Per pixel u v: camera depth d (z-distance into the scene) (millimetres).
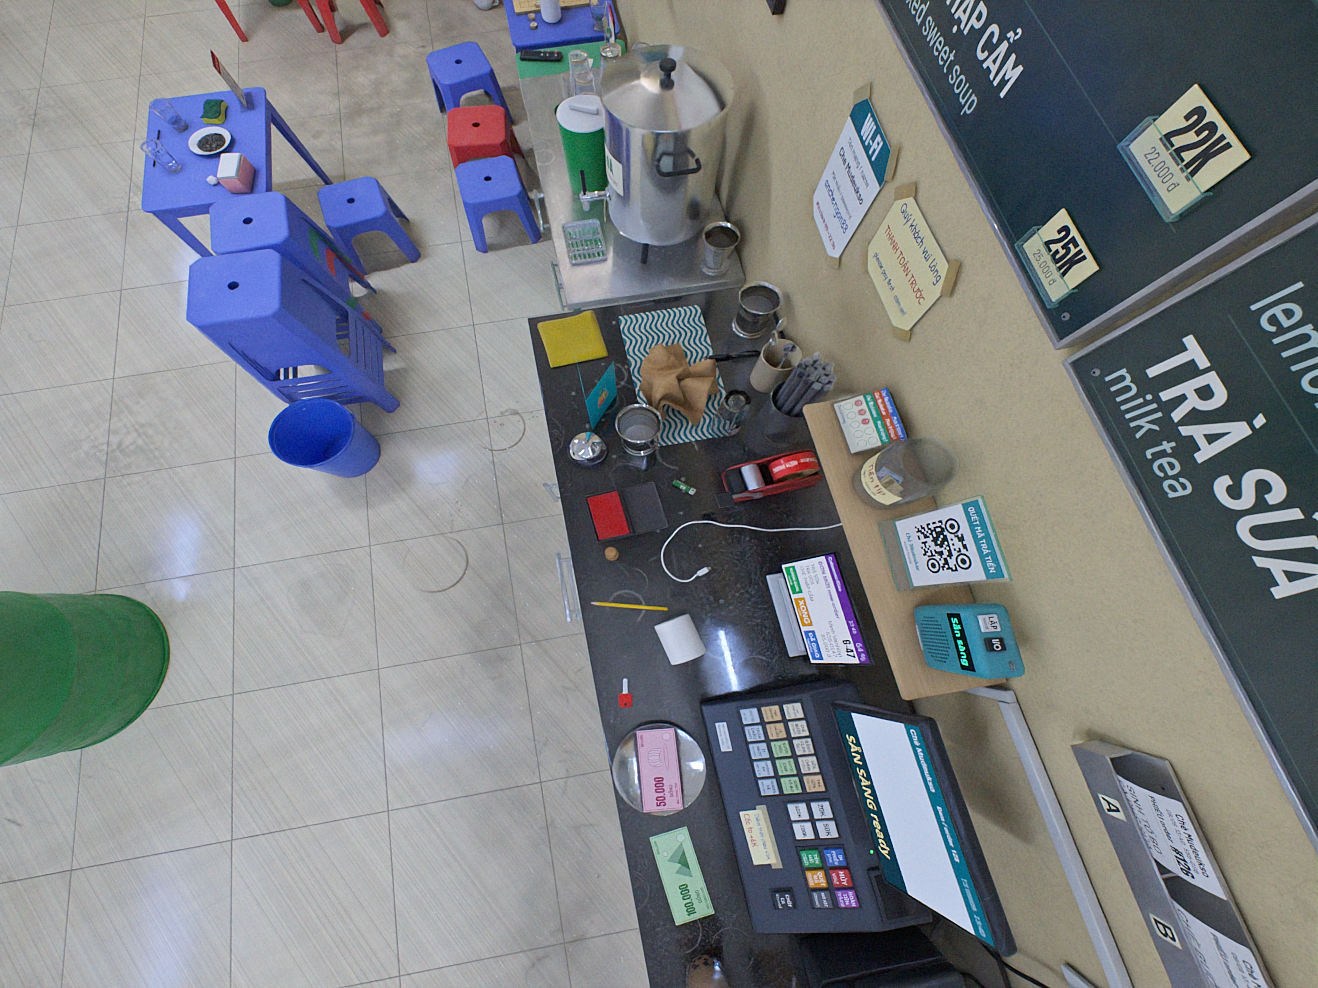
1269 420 330
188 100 1924
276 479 1970
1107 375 427
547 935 1544
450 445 2005
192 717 1727
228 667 1772
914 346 693
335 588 1848
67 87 2580
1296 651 342
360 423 2035
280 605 1832
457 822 1632
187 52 2647
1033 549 565
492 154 2159
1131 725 493
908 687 647
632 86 929
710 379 1013
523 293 2206
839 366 908
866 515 712
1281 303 313
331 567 1870
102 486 1966
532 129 1422
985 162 500
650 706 900
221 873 1596
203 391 2081
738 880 824
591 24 2028
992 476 603
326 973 1521
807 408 759
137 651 1679
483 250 2250
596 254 1284
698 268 1285
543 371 1092
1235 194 323
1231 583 370
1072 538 513
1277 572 343
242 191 1785
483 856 1604
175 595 1845
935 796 592
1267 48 296
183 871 1598
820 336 955
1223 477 361
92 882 1592
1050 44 416
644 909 814
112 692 1596
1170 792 462
